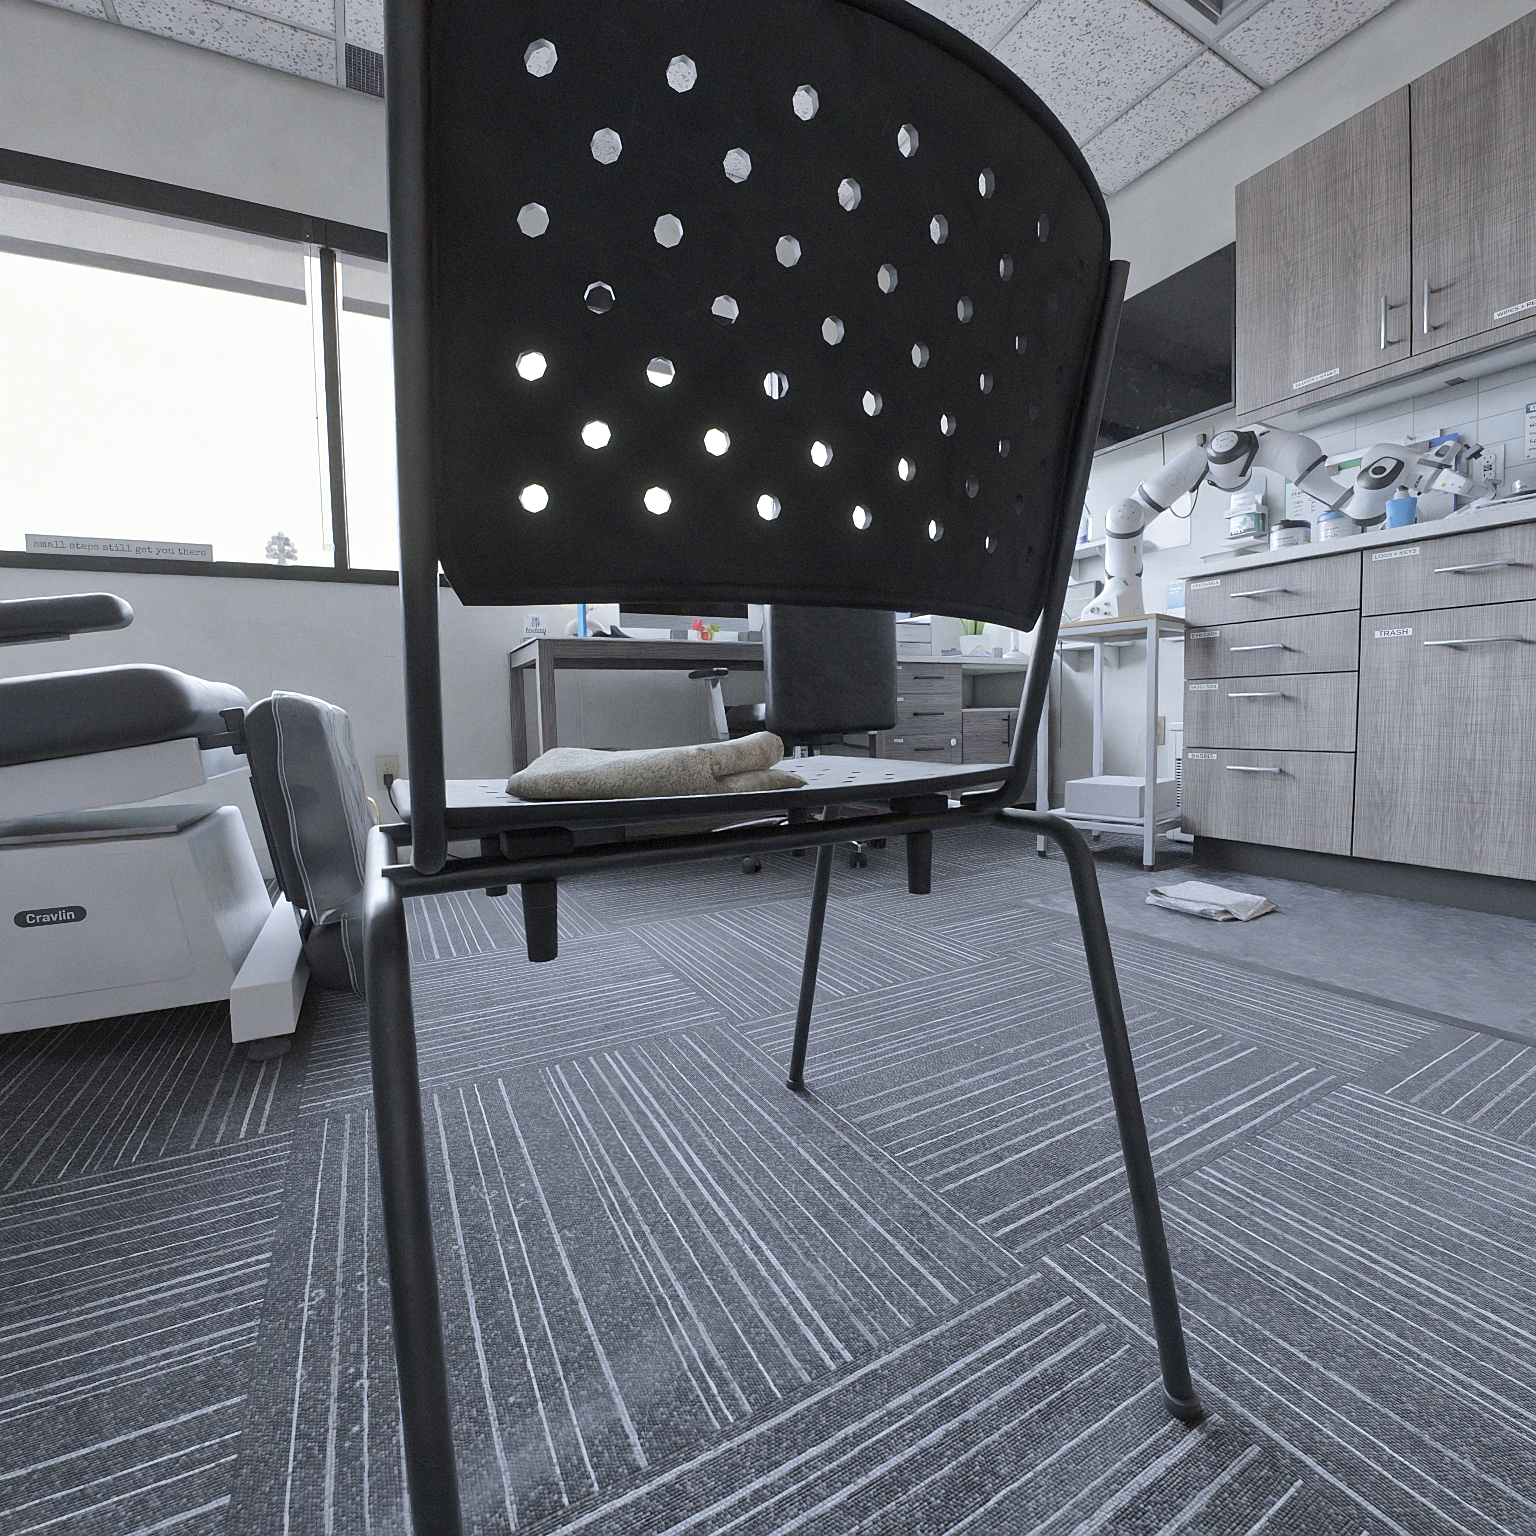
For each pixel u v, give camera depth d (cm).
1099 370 47.6
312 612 236.6
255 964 114.2
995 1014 117.5
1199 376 251.5
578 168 29.7
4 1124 88.2
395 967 32.2
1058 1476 45.1
